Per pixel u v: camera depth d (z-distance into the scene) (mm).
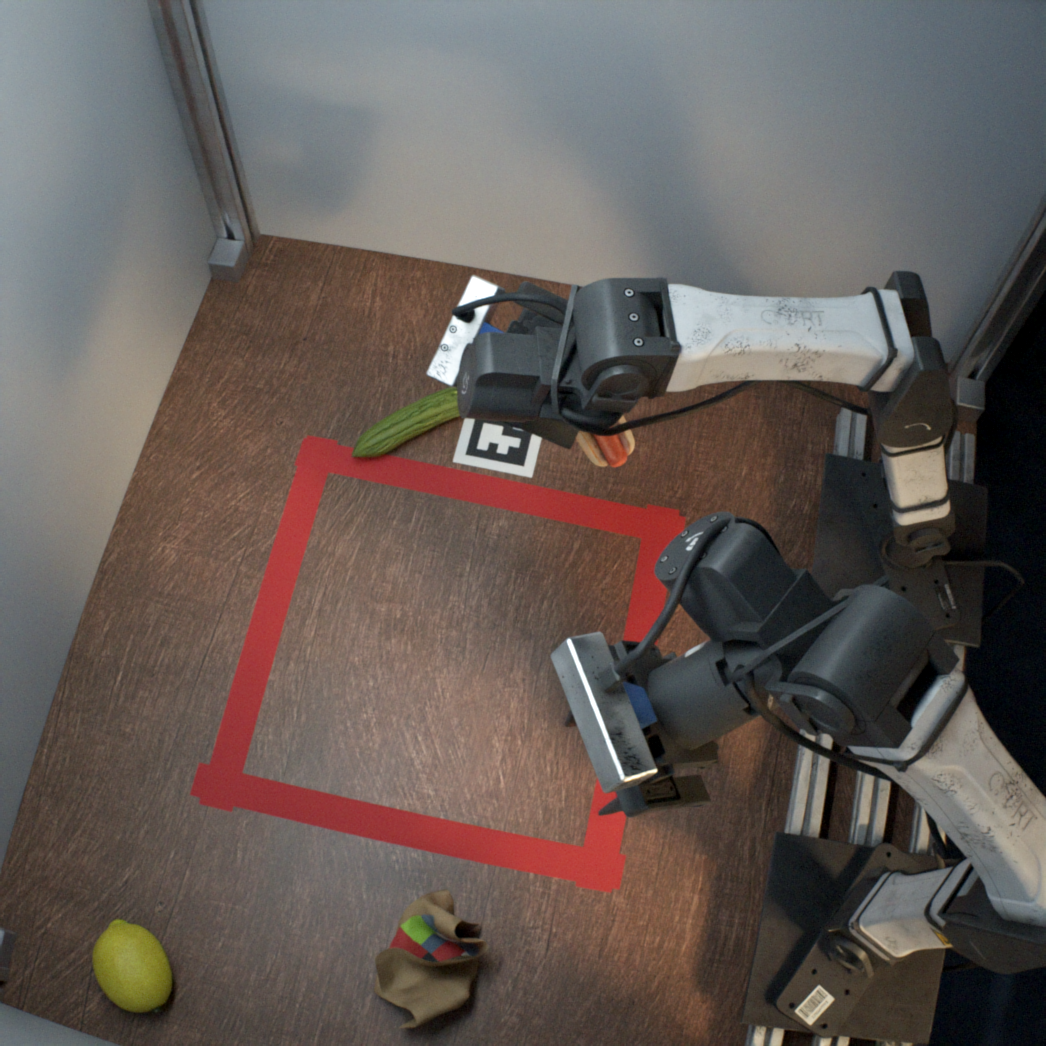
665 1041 1067
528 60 1099
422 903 1086
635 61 1070
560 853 1147
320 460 1326
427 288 1425
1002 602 1289
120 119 1077
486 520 1297
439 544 1285
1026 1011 1856
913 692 639
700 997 1085
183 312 1368
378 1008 1080
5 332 962
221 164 1281
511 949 1107
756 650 684
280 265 1440
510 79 1129
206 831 1152
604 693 668
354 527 1293
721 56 1038
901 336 826
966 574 1234
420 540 1287
